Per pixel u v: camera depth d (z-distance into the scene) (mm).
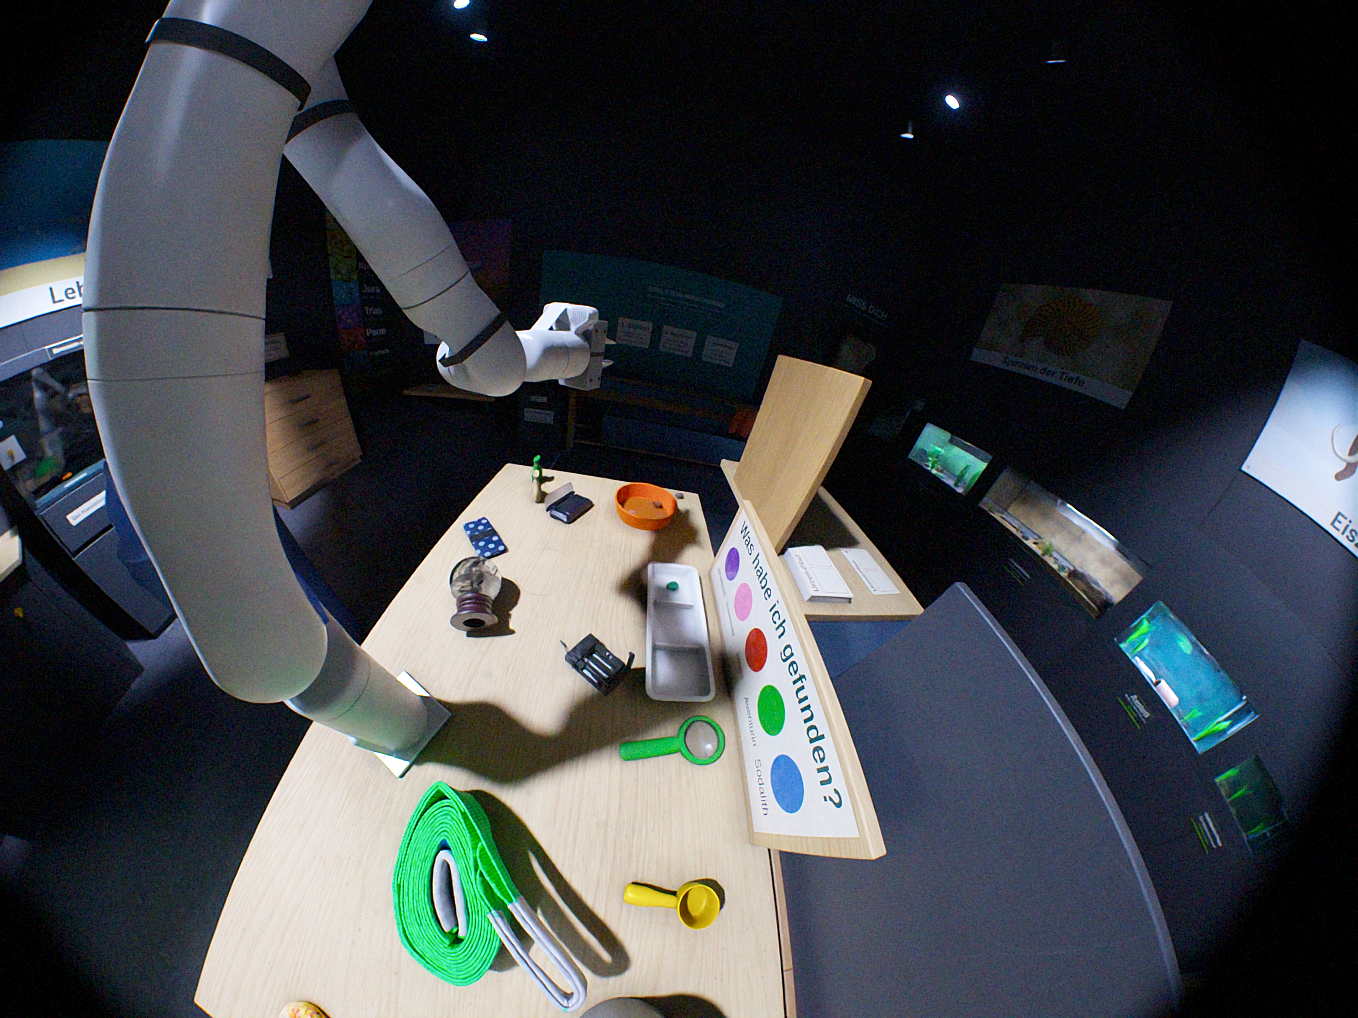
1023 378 1054
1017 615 1017
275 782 355
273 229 736
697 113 1242
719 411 2441
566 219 1854
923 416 2007
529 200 1729
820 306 2176
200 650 59
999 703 103
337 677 167
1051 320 762
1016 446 1152
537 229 1896
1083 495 698
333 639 185
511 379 252
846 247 1798
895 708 189
